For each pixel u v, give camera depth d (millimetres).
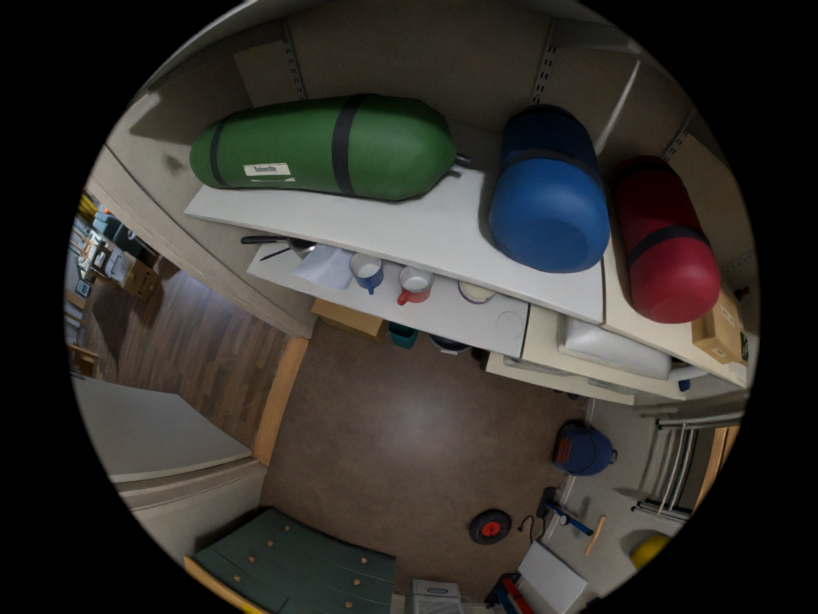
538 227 241
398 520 1069
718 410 322
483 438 1245
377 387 1354
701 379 472
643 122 242
